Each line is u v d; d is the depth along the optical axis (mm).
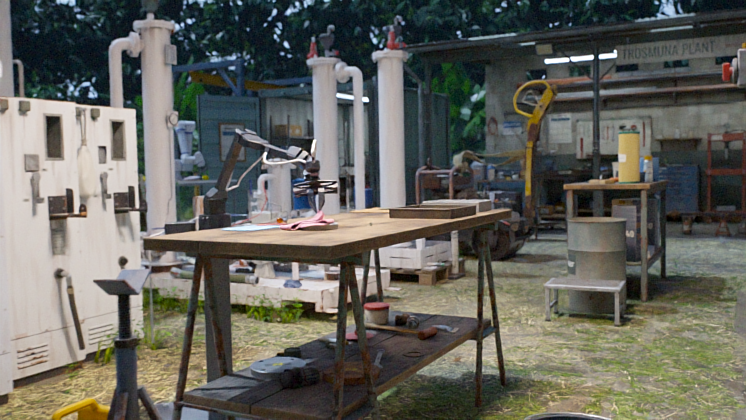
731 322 4373
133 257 4008
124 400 1584
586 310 4724
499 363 3179
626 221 5152
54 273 3456
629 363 3519
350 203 6974
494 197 7499
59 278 3481
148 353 3902
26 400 3127
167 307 5121
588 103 12699
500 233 7424
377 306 3101
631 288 5597
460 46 10155
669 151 12100
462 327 3014
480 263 2994
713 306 4861
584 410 2858
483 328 3076
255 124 12423
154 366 3637
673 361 3514
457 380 3295
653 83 12161
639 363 3513
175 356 3825
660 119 12139
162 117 5688
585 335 4114
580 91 12753
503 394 3079
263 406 2053
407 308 5012
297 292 4656
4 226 3058
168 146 5731
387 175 6485
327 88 6778
